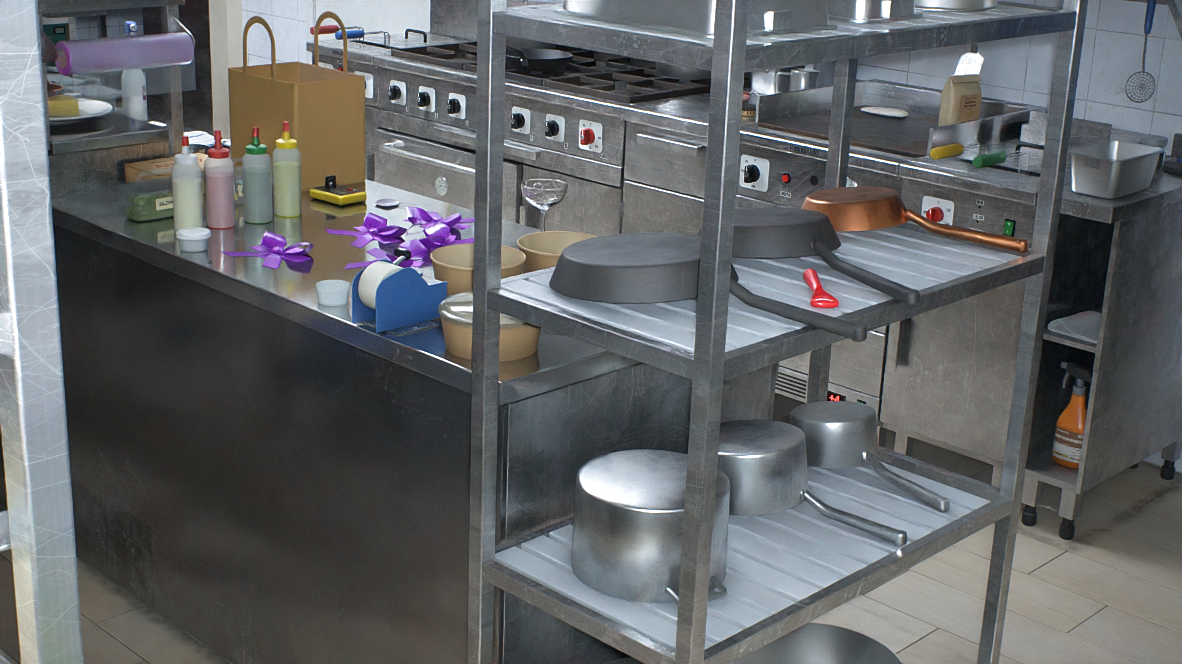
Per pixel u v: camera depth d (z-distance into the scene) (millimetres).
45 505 783
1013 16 2355
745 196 4490
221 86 7451
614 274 2189
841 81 2806
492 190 2239
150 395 3239
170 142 3649
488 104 2196
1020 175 3980
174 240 3145
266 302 2850
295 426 2875
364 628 2846
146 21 7986
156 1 3499
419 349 2564
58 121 3577
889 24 2194
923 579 3788
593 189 4907
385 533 2739
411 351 2573
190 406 3131
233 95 3674
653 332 2117
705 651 2181
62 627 808
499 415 2456
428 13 6416
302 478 2893
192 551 3245
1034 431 4078
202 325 3037
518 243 2972
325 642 2950
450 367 2509
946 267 2495
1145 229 3829
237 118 3681
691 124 4533
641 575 2298
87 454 3498
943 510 2658
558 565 2430
